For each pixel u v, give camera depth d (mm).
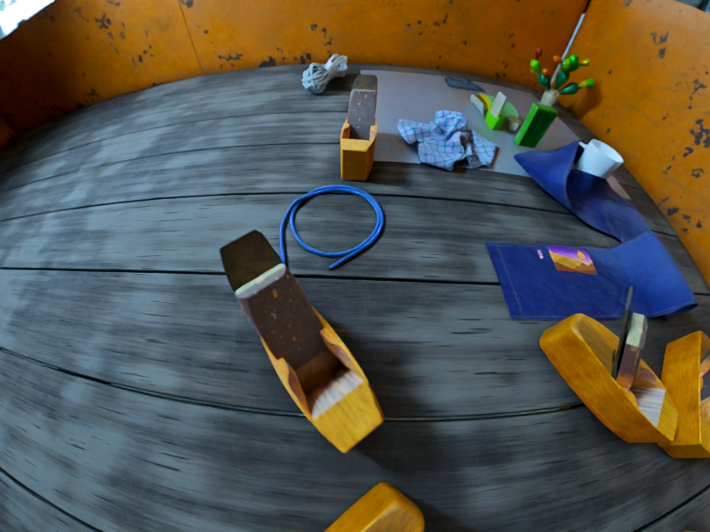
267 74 807
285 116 591
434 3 625
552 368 258
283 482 215
